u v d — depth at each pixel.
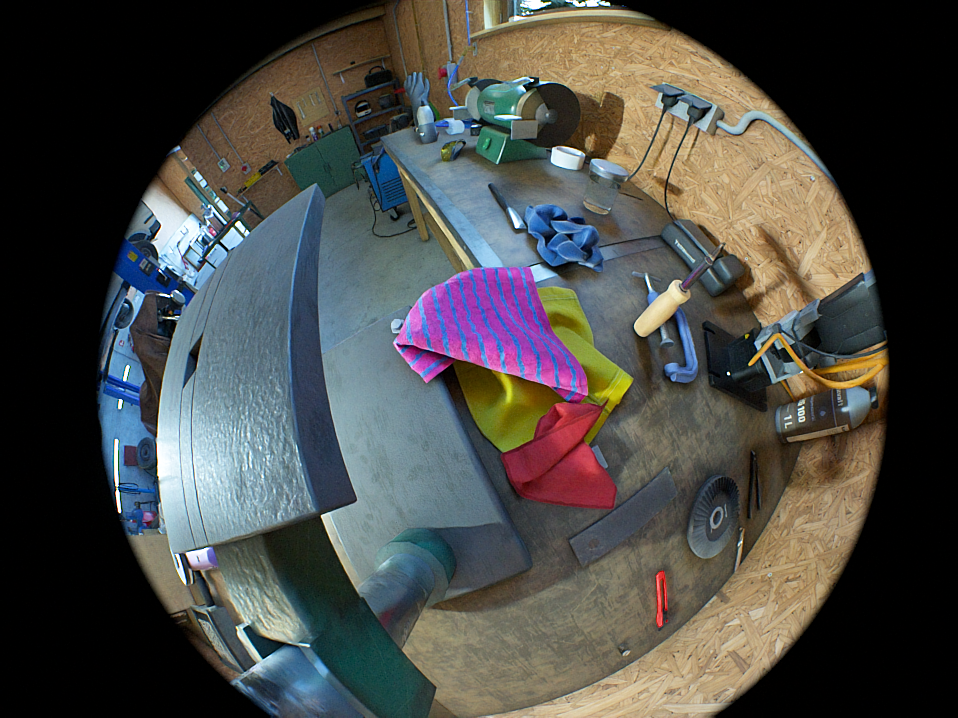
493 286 0.289
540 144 0.344
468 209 0.371
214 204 0.952
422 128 0.488
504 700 0.121
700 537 0.177
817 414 0.119
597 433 0.245
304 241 0.058
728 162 0.157
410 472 0.205
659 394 0.256
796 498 0.138
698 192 0.283
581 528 0.214
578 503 0.222
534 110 0.262
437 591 0.137
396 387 0.231
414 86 0.452
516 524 0.219
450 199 0.387
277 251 0.054
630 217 0.372
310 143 1.245
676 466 0.227
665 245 0.345
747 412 0.239
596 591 0.187
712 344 0.266
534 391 0.255
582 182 0.417
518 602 0.188
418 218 1.317
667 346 0.267
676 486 0.219
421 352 0.230
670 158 0.281
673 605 0.161
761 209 0.158
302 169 1.443
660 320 0.228
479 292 0.281
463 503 0.196
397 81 0.970
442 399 0.226
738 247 0.269
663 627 0.146
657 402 0.253
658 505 0.210
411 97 0.514
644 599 0.174
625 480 0.228
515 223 0.337
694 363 0.248
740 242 0.257
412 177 0.463
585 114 0.366
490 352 0.228
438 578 0.141
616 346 0.277
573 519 0.218
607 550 0.199
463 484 0.202
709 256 0.130
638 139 0.311
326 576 0.053
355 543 0.181
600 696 0.094
